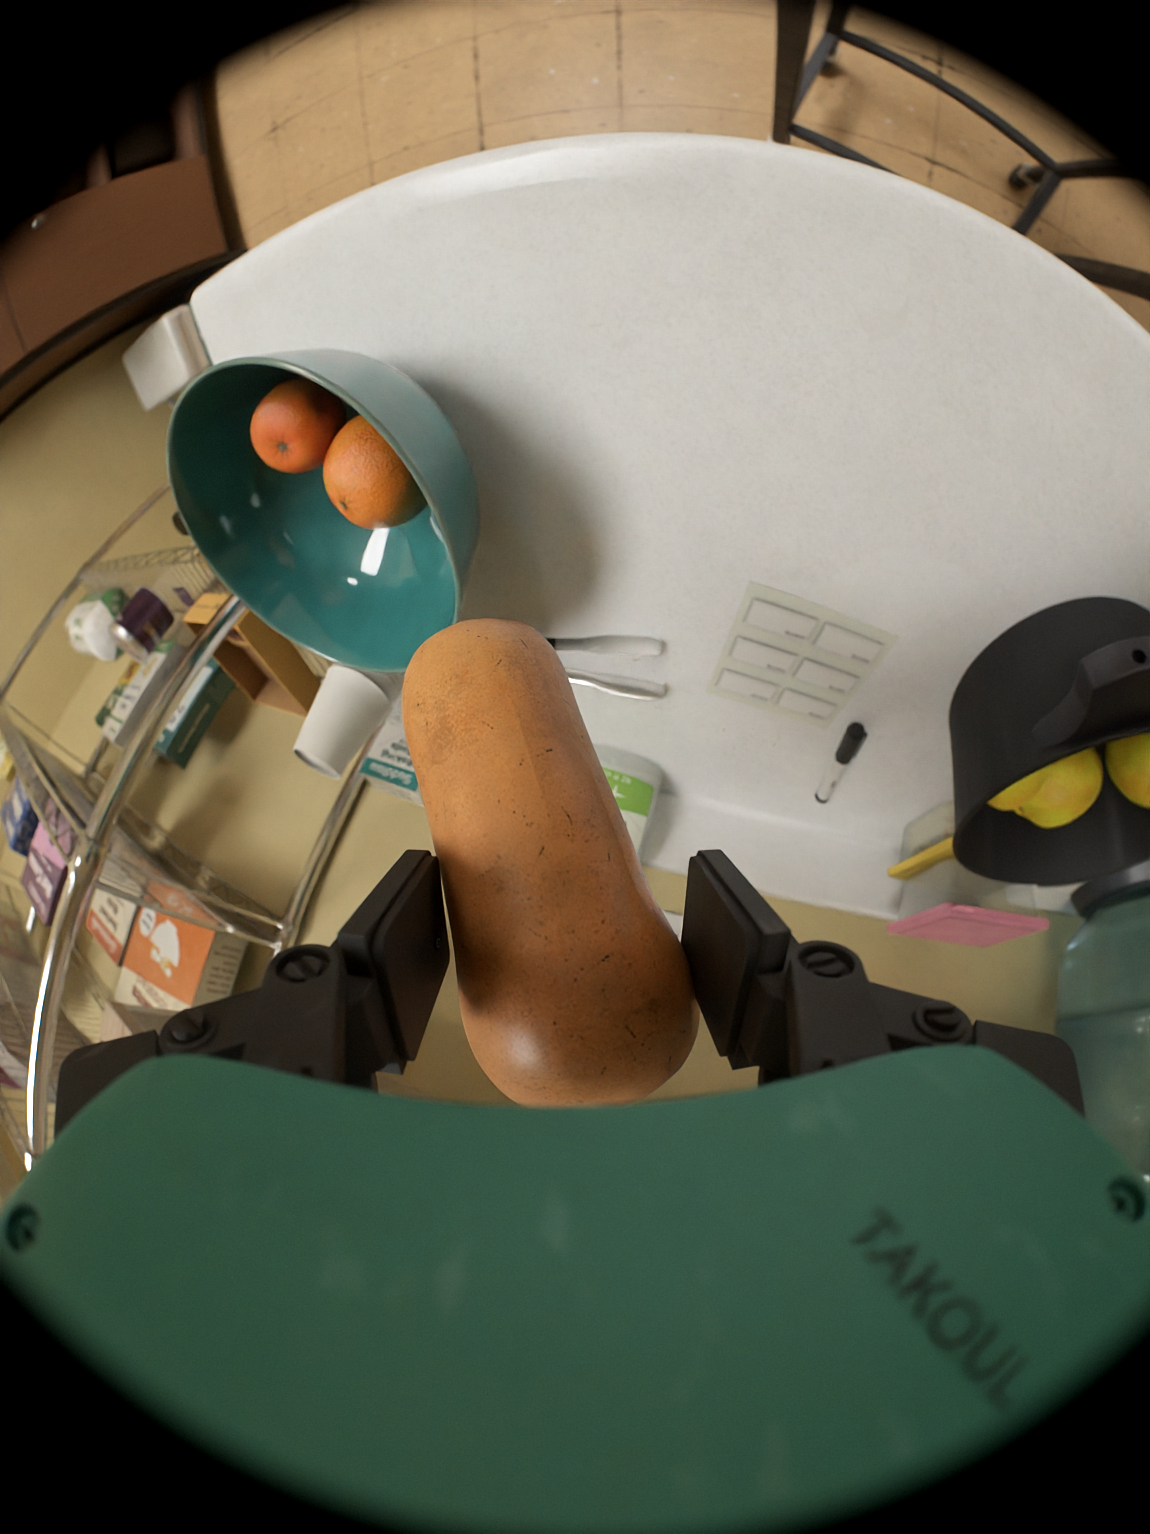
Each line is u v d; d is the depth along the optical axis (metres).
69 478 0.502
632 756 0.519
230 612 0.319
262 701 0.584
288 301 0.138
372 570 0.314
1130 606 0.140
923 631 0.256
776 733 0.413
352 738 0.394
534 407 0.208
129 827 0.557
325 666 0.739
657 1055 0.078
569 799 0.098
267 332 0.156
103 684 0.786
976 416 0.127
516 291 0.145
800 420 0.175
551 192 0.092
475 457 0.246
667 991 0.084
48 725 0.691
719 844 0.551
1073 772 0.225
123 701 0.546
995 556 0.185
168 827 0.581
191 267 0.315
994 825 0.312
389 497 0.204
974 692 0.247
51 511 0.488
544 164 0.077
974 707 0.244
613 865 0.097
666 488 0.238
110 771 0.641
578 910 0.087
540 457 0.238
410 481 0.205
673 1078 0.436
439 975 0.092
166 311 0.470
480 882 0.089
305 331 0.161
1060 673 0.169
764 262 0.108
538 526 0.287
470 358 0.183
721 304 0.134
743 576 0.277
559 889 0.088
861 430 0.166
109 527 0.736
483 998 0.082
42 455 0.361
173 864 0.536
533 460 0.241
